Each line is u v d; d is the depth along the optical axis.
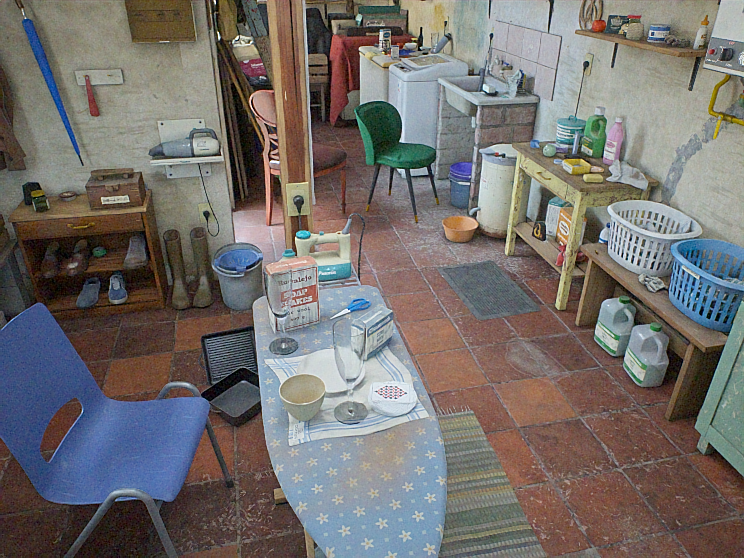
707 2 2.578
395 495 1.075
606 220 3.477
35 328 1.701
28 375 1.648
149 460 1.720
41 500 2.121
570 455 2.327
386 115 4.482
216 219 3.340
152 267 3.133
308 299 1.524
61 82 2.850
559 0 3.718
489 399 2.618
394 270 3.687
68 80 2.853
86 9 2.728
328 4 7.370
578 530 2.024
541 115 4.091
